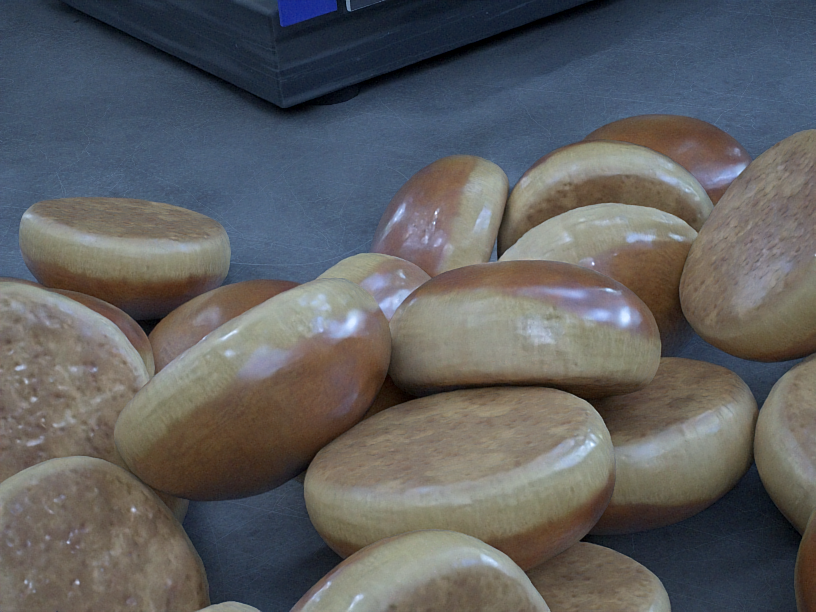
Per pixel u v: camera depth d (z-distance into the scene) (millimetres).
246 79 1117
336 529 602
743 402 693
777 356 698
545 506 584
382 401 713
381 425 641
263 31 1079
